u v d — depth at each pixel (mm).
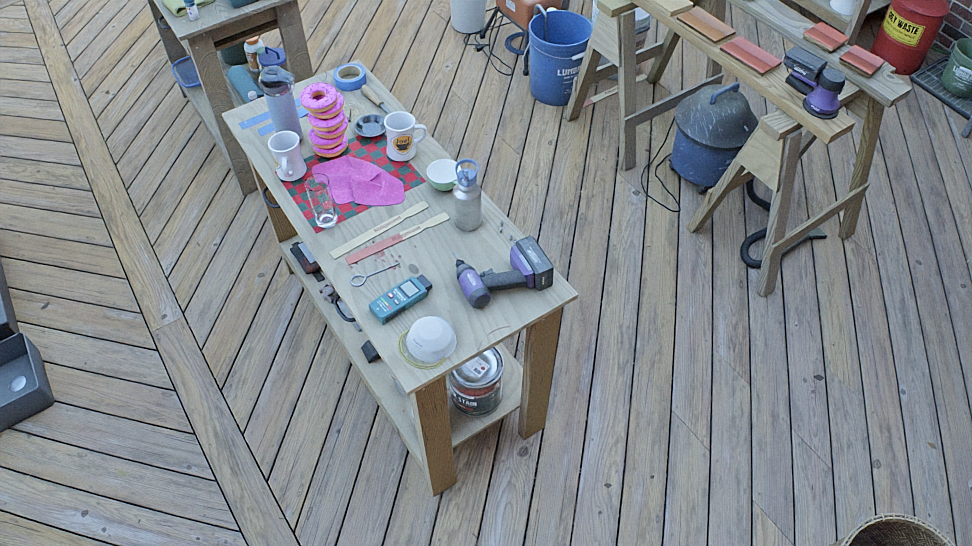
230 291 2806
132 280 2829
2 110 3524
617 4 2708
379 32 3881
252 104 2264
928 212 3074
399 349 1700
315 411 2480
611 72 3294
